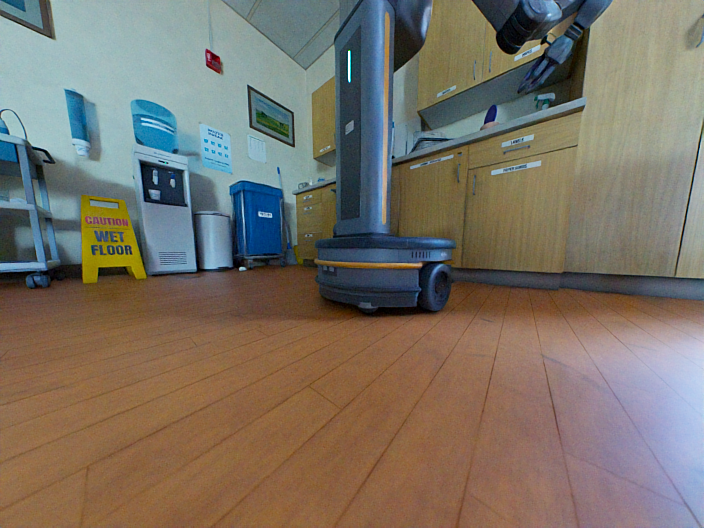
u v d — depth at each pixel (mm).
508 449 220
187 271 1760
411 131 1906
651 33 845
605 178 957
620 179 930
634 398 296
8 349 437
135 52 1671
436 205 1348
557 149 968
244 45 2285
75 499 176
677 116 824
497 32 688
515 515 166
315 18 2259
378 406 280
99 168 1574
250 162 2427
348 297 668
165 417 261
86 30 1483
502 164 1106
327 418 260
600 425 250
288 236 2898
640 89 874
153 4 1729
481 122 1635
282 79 2657
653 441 230
